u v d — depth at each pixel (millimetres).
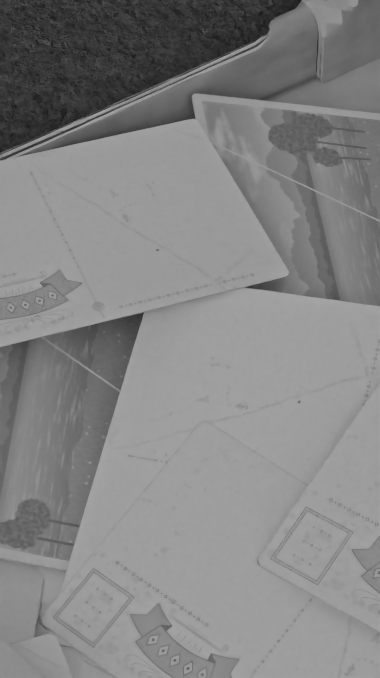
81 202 712
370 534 623
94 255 694
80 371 696
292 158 747
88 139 744
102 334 707
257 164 740
